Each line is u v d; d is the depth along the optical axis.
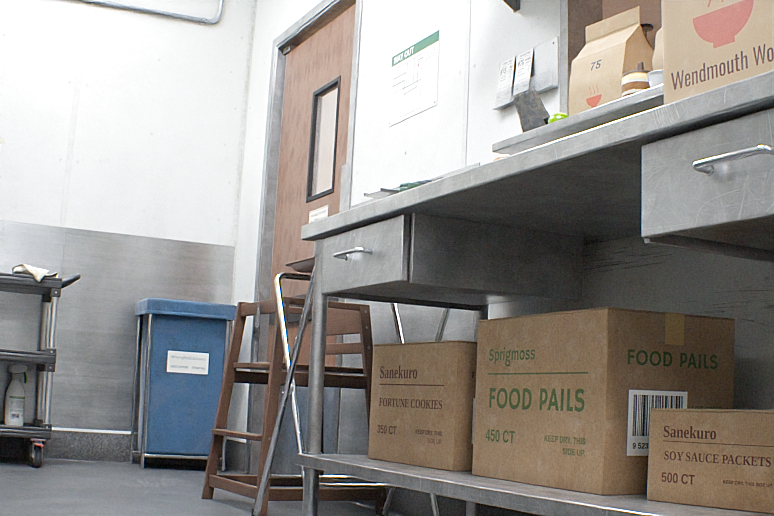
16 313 4.658
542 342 1.963
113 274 4.904
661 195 1.511
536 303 2.804
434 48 3.490
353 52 4.102
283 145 4.862
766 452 1.469
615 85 2.381
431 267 2.270
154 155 5.062
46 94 4.823
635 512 1.479
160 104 5.100
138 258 4.971
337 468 2.428
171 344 4.701
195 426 4.719
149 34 5.103
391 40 3.812
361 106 3.993
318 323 2.675
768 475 1.459
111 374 4.850
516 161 1.838
